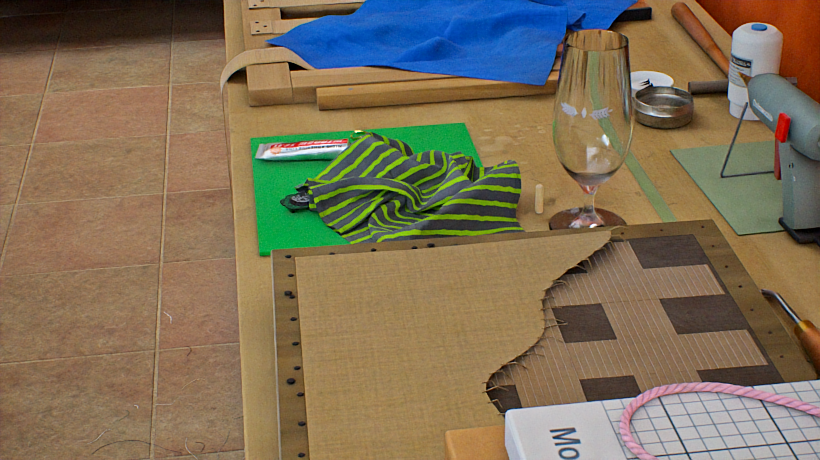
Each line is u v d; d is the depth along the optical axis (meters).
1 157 3.054
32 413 2.191
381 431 0.972
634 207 1.388
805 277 1.258
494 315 1.105
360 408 0.997
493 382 1.011
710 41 1.754
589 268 1.174
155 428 2.150
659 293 1.134
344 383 1.026
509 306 1.116
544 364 1.045
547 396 1.008
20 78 3.472
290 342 1.080
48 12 3.919
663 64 1.732
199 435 2.130
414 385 1.019
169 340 2.373
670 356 1.052
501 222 1.348
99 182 2.931
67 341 2.377
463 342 1.073
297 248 1.215
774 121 1.319
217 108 3.275
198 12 3.893
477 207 1.332
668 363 1.043
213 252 2.648
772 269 1.272
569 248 1.191
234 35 1.858
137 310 2.463
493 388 1.001
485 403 0.987
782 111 1.307
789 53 1.719
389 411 0.993
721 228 1.344
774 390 0.705
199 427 2.148
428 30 1.809
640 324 1.093
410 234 1.287
